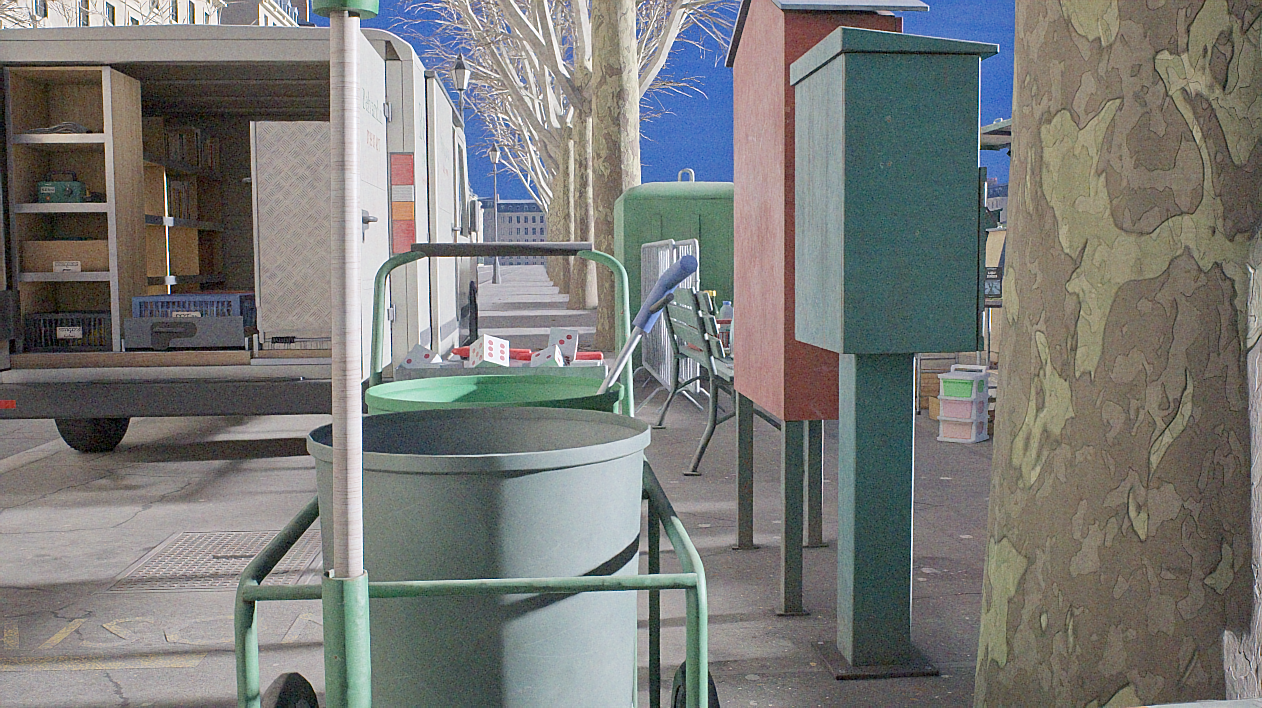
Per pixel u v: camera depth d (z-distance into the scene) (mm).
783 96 2963
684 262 1787
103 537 3994
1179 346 1533
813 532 3806
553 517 1219
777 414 3100
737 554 3722
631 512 1318
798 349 3014
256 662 1147
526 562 1212
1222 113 1506
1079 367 1609
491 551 1200
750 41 3409
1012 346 1725
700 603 1175
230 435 6384
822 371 3024
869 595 2636
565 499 1225
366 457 1201
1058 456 1630
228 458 5625
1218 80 1504
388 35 4941
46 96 5361
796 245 2841
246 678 1140
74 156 5406
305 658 2759
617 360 1864
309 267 5064
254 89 6283
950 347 2440
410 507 1197
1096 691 1595
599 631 1278
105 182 5428
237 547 3844
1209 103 1509
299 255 5056
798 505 3053
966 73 2396
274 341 5122
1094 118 1588
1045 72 1644
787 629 2958
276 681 1492
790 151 2970
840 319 2433
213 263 7411
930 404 6874
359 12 1060
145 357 5020
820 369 3023
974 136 2408
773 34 3075
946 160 2407
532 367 2074
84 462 5527
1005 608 1723
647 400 7205
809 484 3791
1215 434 1526
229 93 6416
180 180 6841
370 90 4477
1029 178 1686
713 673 2644
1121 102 1559
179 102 6741
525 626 1221
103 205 5036
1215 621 1529
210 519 4275
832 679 2600
